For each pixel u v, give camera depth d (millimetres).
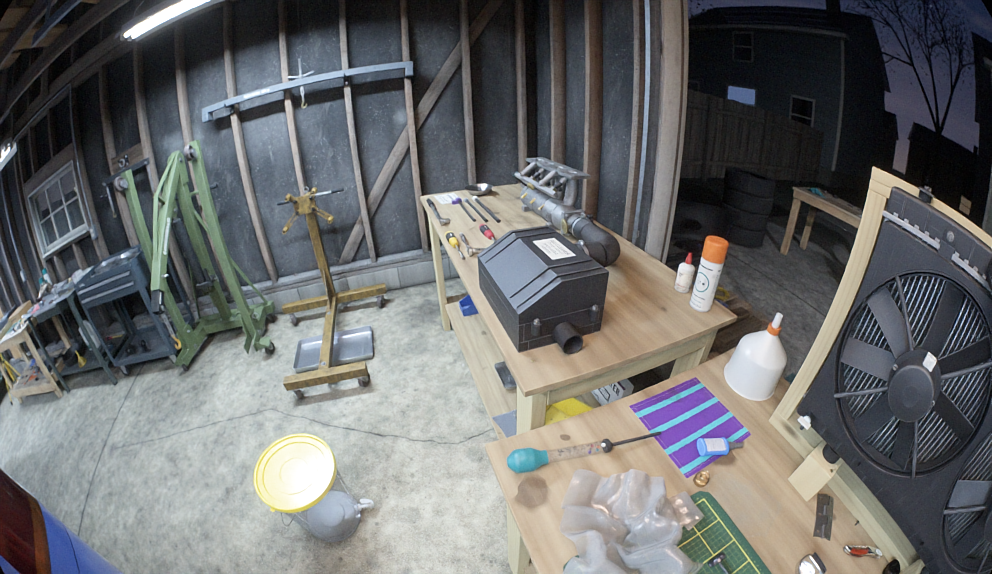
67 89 768
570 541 450
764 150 6377
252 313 1975
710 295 827
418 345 2127
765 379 615
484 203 1701
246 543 958
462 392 1789
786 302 2338
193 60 1383
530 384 677
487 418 1636
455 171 2497
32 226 988
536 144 2563
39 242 1098
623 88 1480
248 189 1948
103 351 1592
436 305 2507
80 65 750
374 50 1869
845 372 371
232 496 1139
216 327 2063
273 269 2305
